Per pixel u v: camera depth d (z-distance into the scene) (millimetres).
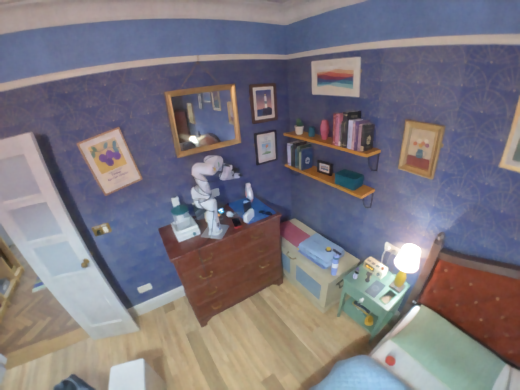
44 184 1173
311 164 2235
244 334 1955
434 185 1325
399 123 1406
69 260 1442
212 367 1668
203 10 1487
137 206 1796
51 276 1430
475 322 1163
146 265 2021
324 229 2464
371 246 1954
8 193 1110
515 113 823
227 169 1899
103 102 1385
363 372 1055
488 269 1056
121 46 1314
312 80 1896
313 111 2052
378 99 1476
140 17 1293
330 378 1101
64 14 1026
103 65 1279
